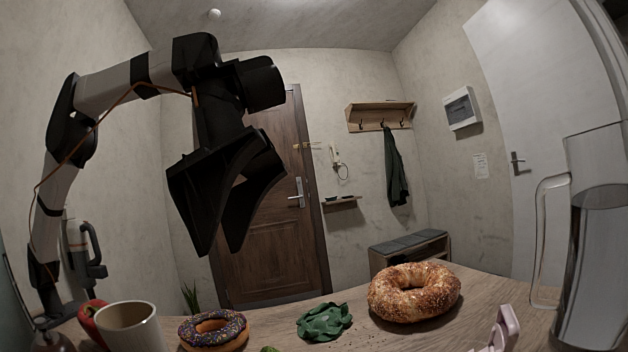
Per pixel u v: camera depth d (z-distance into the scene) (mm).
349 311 293
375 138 2118
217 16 1388
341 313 287
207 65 233
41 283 137
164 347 164
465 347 140
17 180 257
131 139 1240
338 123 2063
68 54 506
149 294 1105
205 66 233
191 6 1234
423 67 1858
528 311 125
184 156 201
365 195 2030
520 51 706
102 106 233
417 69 1950
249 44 1891
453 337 166
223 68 253
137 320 188
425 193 2160
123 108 1134
